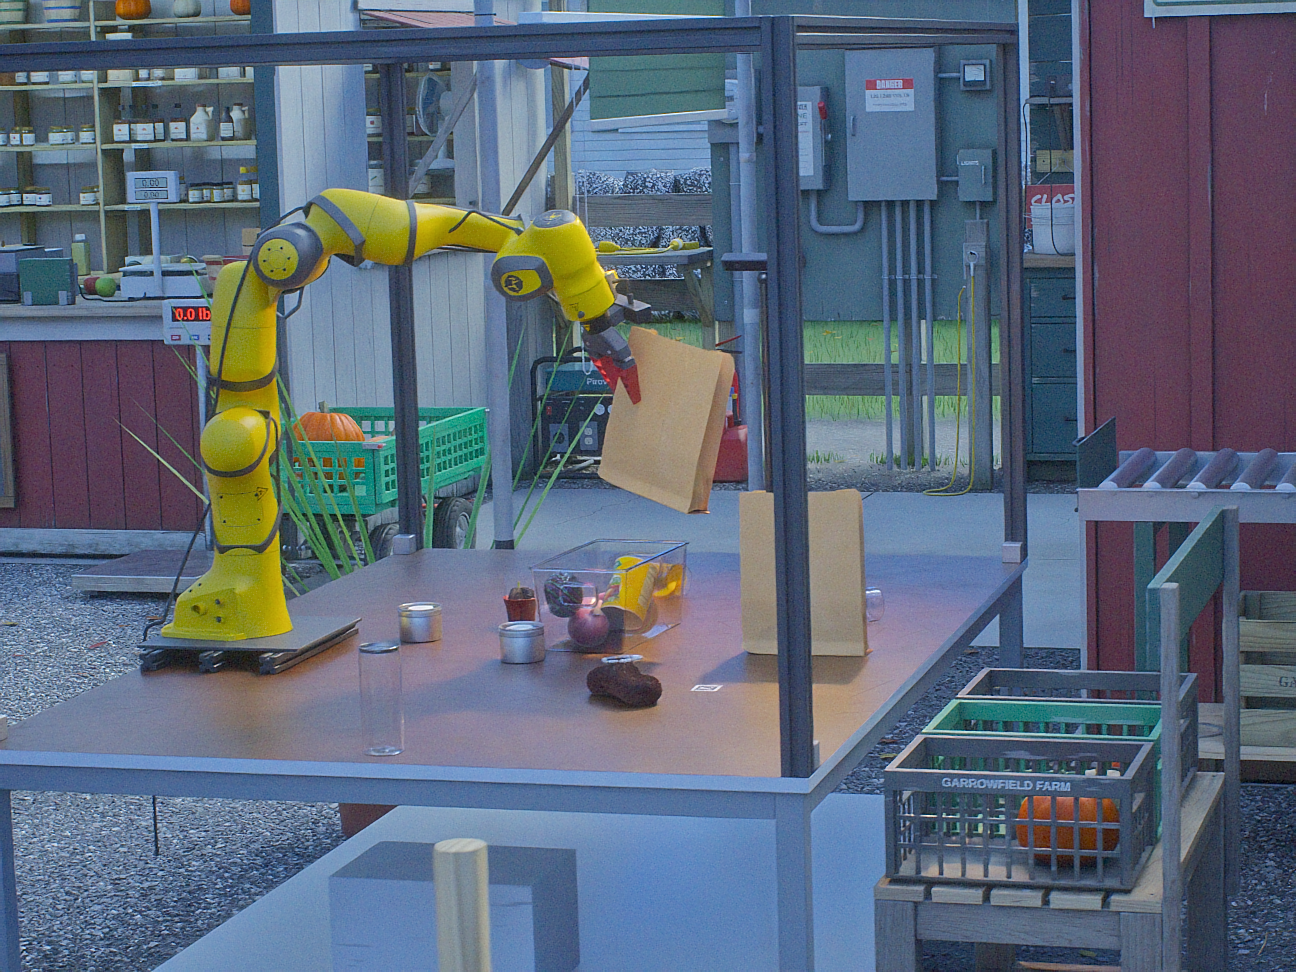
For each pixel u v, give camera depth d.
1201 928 5.084
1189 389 7.023
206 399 5.210
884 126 12.496
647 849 5.794
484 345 12.544
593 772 4.303
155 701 4.881
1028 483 12.265
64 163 13.923
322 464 9.765
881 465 12.950
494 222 5.139
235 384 5.182
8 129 13.982
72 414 10.978
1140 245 7.011
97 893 6.469
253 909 5.458
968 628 5.454
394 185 6.249
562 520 11.614
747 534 5.096
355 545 11.173
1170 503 6.109
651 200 13.134
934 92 12.424
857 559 5.053
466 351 12.345
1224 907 5.083
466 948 1.962
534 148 13.109
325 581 10.381
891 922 4.462
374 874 4.913
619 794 4.308
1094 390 7.090
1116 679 5.097
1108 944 4.383
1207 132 6.914
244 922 5.375
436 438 10.197
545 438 12.825
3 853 4.600
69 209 13.606
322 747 4.509
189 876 6.605
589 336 5.178
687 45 4.123
